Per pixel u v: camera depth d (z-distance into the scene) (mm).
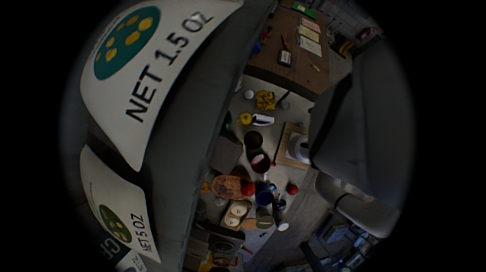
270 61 501
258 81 503
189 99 66
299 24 494
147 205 67
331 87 54
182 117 66
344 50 1246
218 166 328
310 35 493
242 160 505
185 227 66
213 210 509
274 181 503
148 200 67
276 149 503
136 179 67
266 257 1385
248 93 462
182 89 66
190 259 239
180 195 66
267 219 399
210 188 503
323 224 1366
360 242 483
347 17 616
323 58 495
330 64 1354
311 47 495
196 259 249
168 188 66
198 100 65
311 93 526
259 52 470
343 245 1347
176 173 66
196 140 66
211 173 508
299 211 1375
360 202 109
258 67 504
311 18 488
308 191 1372
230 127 506
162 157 66
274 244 1382
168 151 66
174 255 67
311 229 1370
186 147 66
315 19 475
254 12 65
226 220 464
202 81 65
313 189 1371
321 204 1368
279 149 486
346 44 1084
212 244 436
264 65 502
